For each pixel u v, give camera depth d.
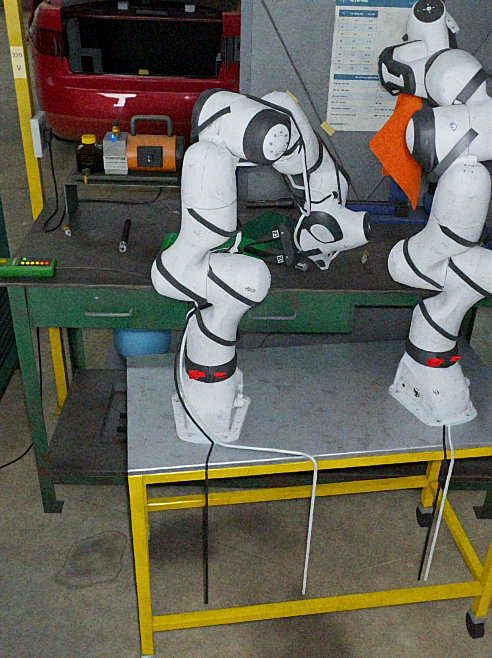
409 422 1.691
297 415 1.701
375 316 2.779
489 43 2.267
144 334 2.940
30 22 5.476
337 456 1.593
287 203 2.386
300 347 1.952
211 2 4.752
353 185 2.504
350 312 1.996
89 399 2.611
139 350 2.977
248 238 2.190
